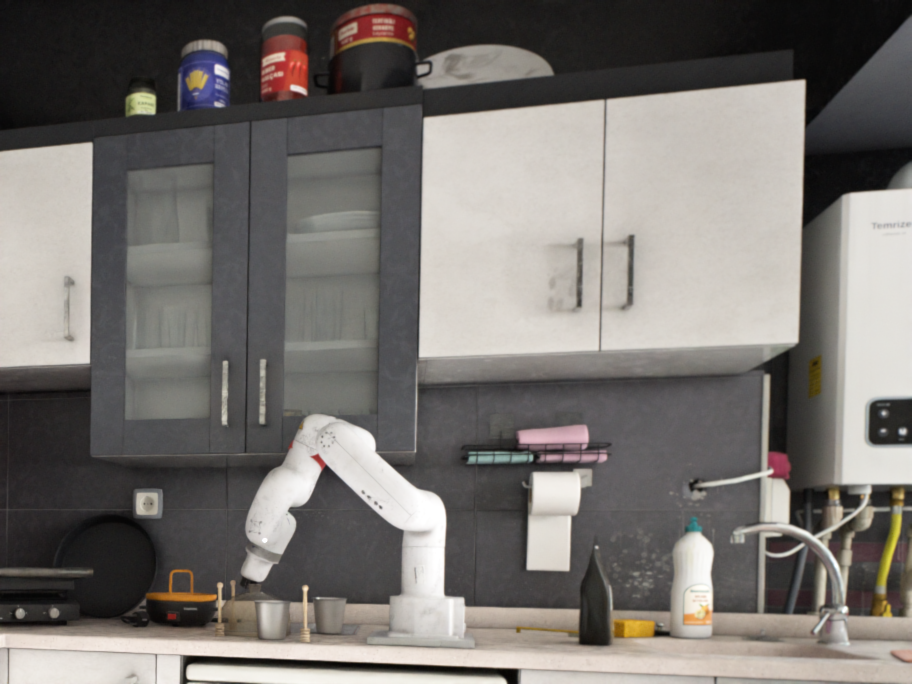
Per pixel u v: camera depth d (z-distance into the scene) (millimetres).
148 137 2162
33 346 2240
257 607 1887
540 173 1953
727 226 1868
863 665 1571
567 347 1945
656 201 1899
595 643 1846
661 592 2200
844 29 2024
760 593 2146
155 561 2430
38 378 2397
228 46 2441
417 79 2113
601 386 2226
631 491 2213
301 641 1845
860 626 2083
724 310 1871
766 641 2002
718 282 1873
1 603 2115
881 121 2174
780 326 1847
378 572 2361
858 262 2072
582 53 2230
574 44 2234
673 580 2069
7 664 1980
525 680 1722
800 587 2374
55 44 2560
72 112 2551
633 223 1910
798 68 2120
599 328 2005
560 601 2256
